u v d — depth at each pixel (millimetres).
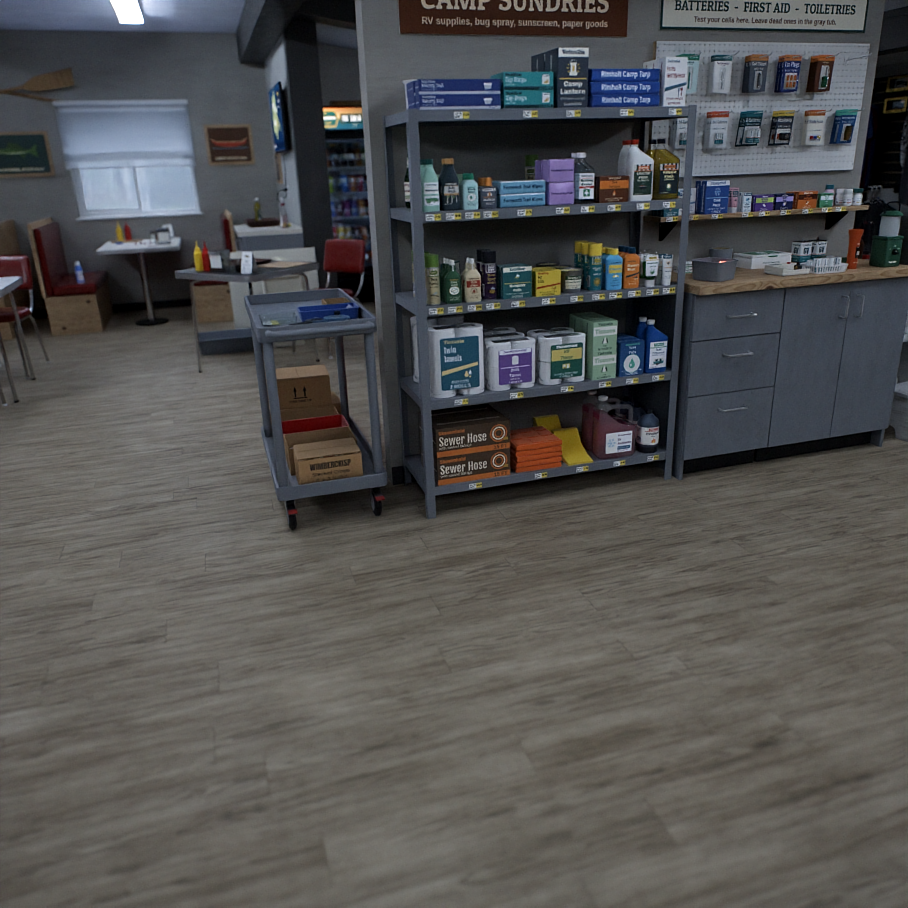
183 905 1596
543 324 3627
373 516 3333
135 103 7791
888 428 4172
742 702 2131
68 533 3270
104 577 2904
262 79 8148
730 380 3479
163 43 7776
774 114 3586
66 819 1819
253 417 4715
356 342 6621
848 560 2847
